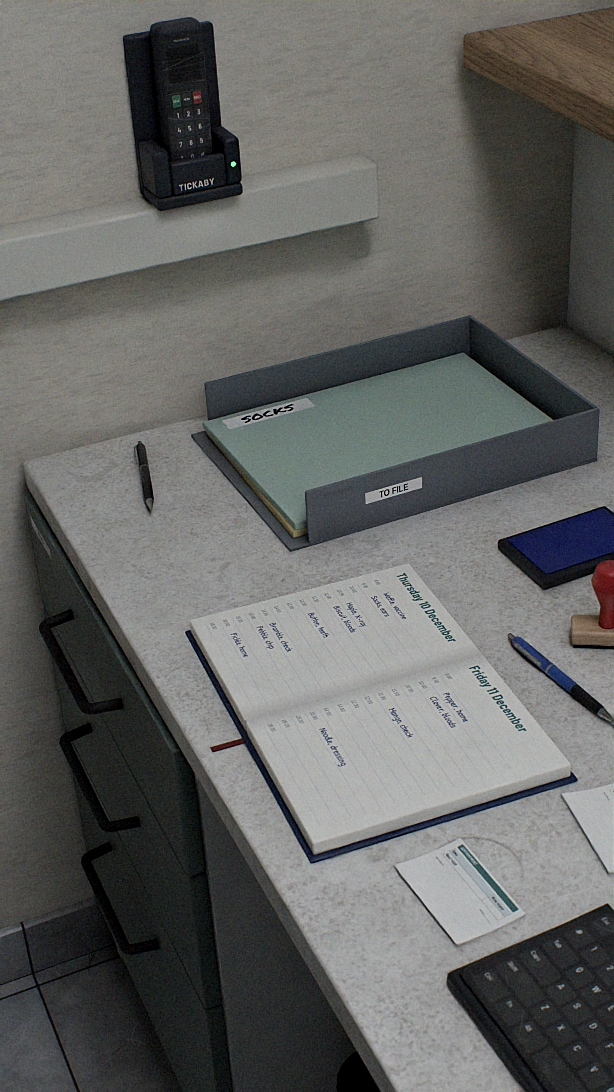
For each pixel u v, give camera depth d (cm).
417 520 150.7
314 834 113.0
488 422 162.1
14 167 151.4
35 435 166.3
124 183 156.7
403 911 108.5
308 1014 152.2
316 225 162.6
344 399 168.1
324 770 118.8
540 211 178.5
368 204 163.9
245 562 146.2
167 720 130.6
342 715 124.1
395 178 168.9
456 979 101.7
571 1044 96.3
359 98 162.6
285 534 149.2
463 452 150.3
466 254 177.3
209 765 122.5
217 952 143.2
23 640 178.3
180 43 147.7
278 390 168.4
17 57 146.4
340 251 170.5
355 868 112.2
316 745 121.2
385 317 177.0
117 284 161.7
